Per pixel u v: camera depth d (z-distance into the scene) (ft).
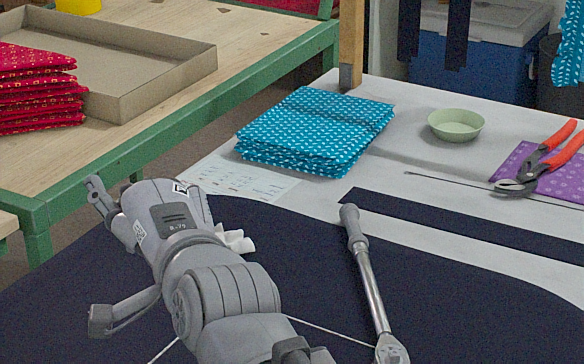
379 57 10.283
